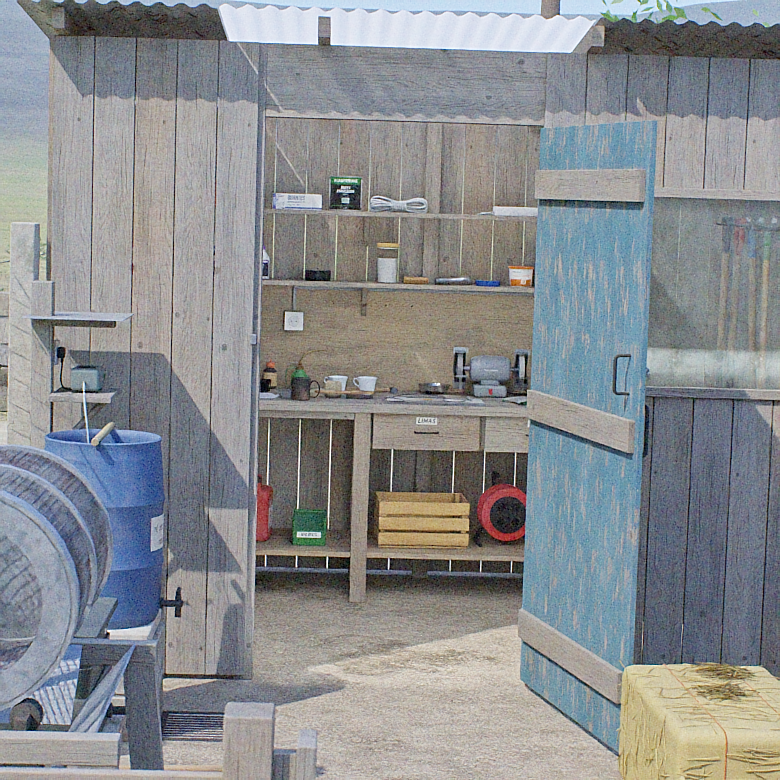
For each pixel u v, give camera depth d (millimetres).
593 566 6380
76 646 4256
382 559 9134
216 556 7018
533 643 6869
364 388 8696
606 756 6249
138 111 6849
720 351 8660
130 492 6192
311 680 7105
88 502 4076
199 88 6847
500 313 8958
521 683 7158
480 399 8678
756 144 6925
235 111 6859
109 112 6846
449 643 7764
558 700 6689
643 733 5662
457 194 8972
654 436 7021
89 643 4267
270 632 7858
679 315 9059
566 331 6625
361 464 8425
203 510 6999
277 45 6858
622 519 6143
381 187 8958
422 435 8425
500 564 9154
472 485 9111
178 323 6929
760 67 6898
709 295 9054
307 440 9067
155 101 6847
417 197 8968
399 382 8977
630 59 6882
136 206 6882
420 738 6389
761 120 6917
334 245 8979
